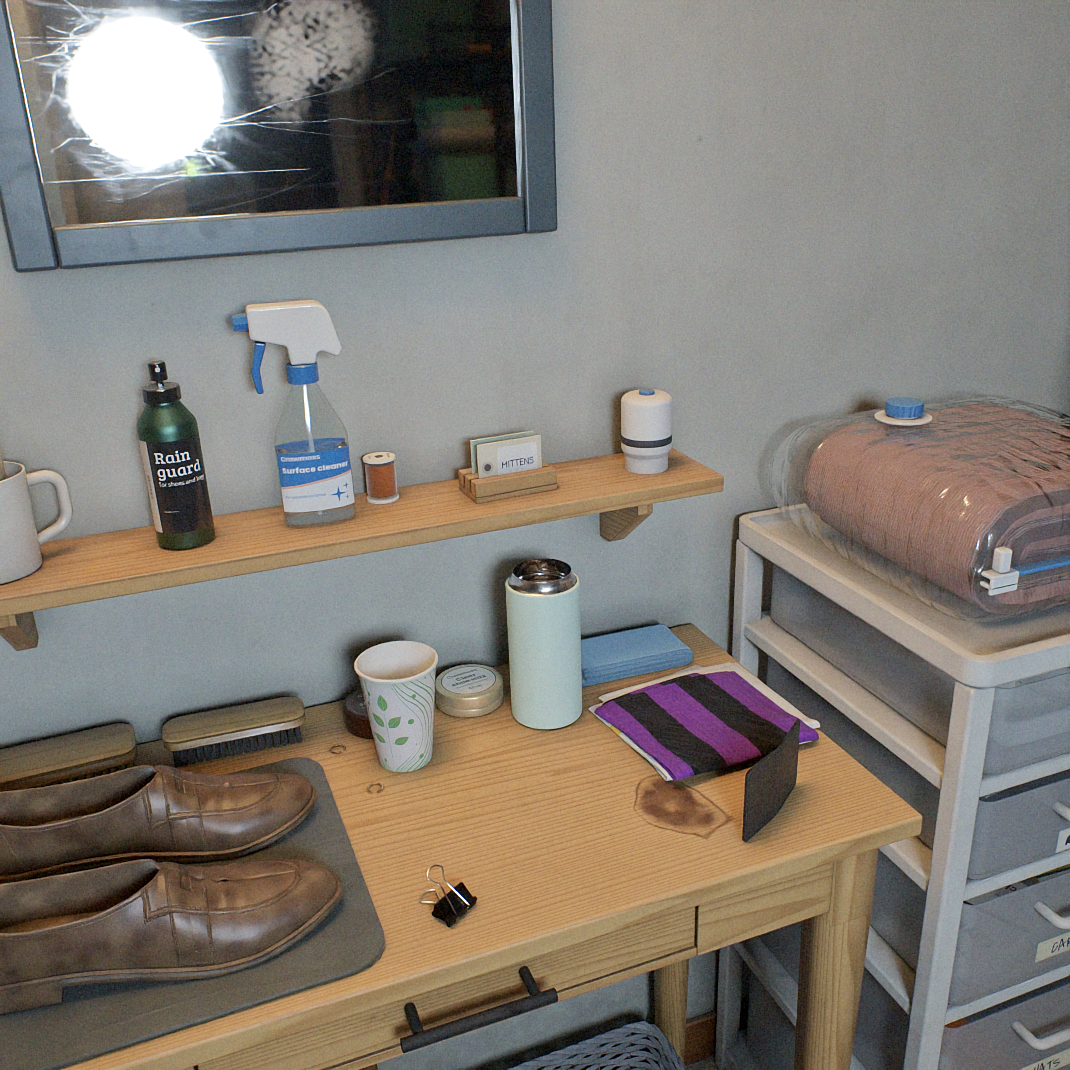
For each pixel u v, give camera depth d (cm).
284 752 103.6
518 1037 142.3
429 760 101.1
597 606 122.7
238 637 107.7
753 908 91.0
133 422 96.7
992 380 133.1
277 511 102.6
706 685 110.3
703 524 124.3
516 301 106.2
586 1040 137.0
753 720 103.4
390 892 84.1
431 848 89.0
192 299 94.9
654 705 106.9
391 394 104.8
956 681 91.5
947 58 114.8
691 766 95.8
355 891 83.6
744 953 140.6
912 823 90.5
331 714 110.0
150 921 74.1
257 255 95.6
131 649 104.0
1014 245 127.0
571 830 90.6
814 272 118.0
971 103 117.9
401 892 84.0
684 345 115.1
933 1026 104.7
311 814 93.2
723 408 119.7
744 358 118.5
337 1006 74.2
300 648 110.6
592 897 82.7
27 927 77.1
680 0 101.8
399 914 81.7
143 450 90.9
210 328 96.3
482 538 114.1
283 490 96.5
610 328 111.1
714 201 110.5
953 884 97.9
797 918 93.6
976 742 92.1
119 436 96.6
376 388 104.0
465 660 118.6
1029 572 91.3
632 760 100.1
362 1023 79.4
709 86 105.9
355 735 105.7
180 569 90.3
